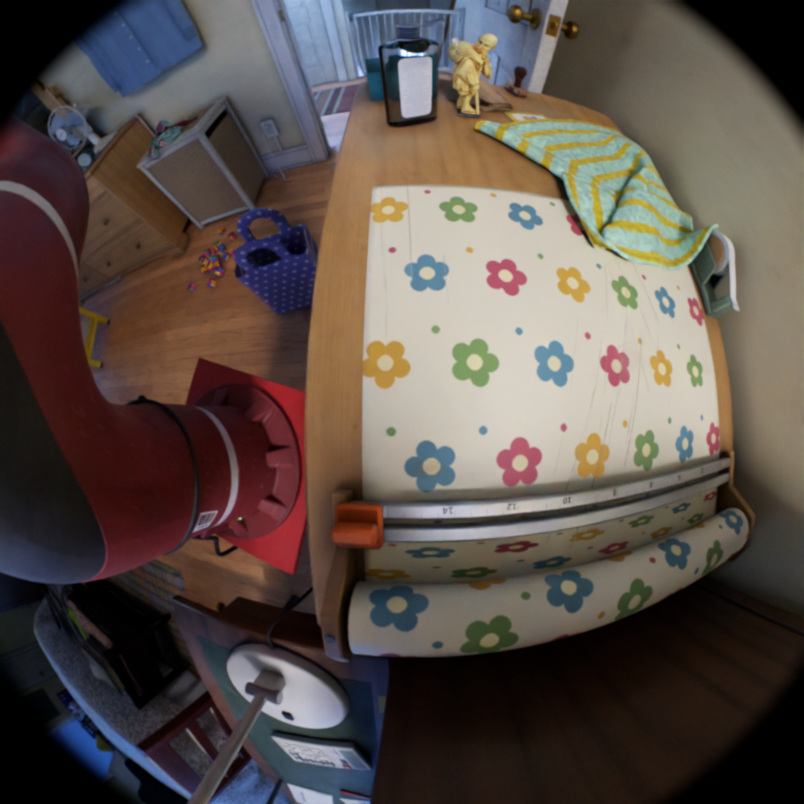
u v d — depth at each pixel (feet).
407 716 0.417
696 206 0.664
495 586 0.542
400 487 0.699
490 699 0.453
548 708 0.361
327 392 0.739
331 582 0.546
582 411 0.695
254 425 0.976
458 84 0.691
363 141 0.866
